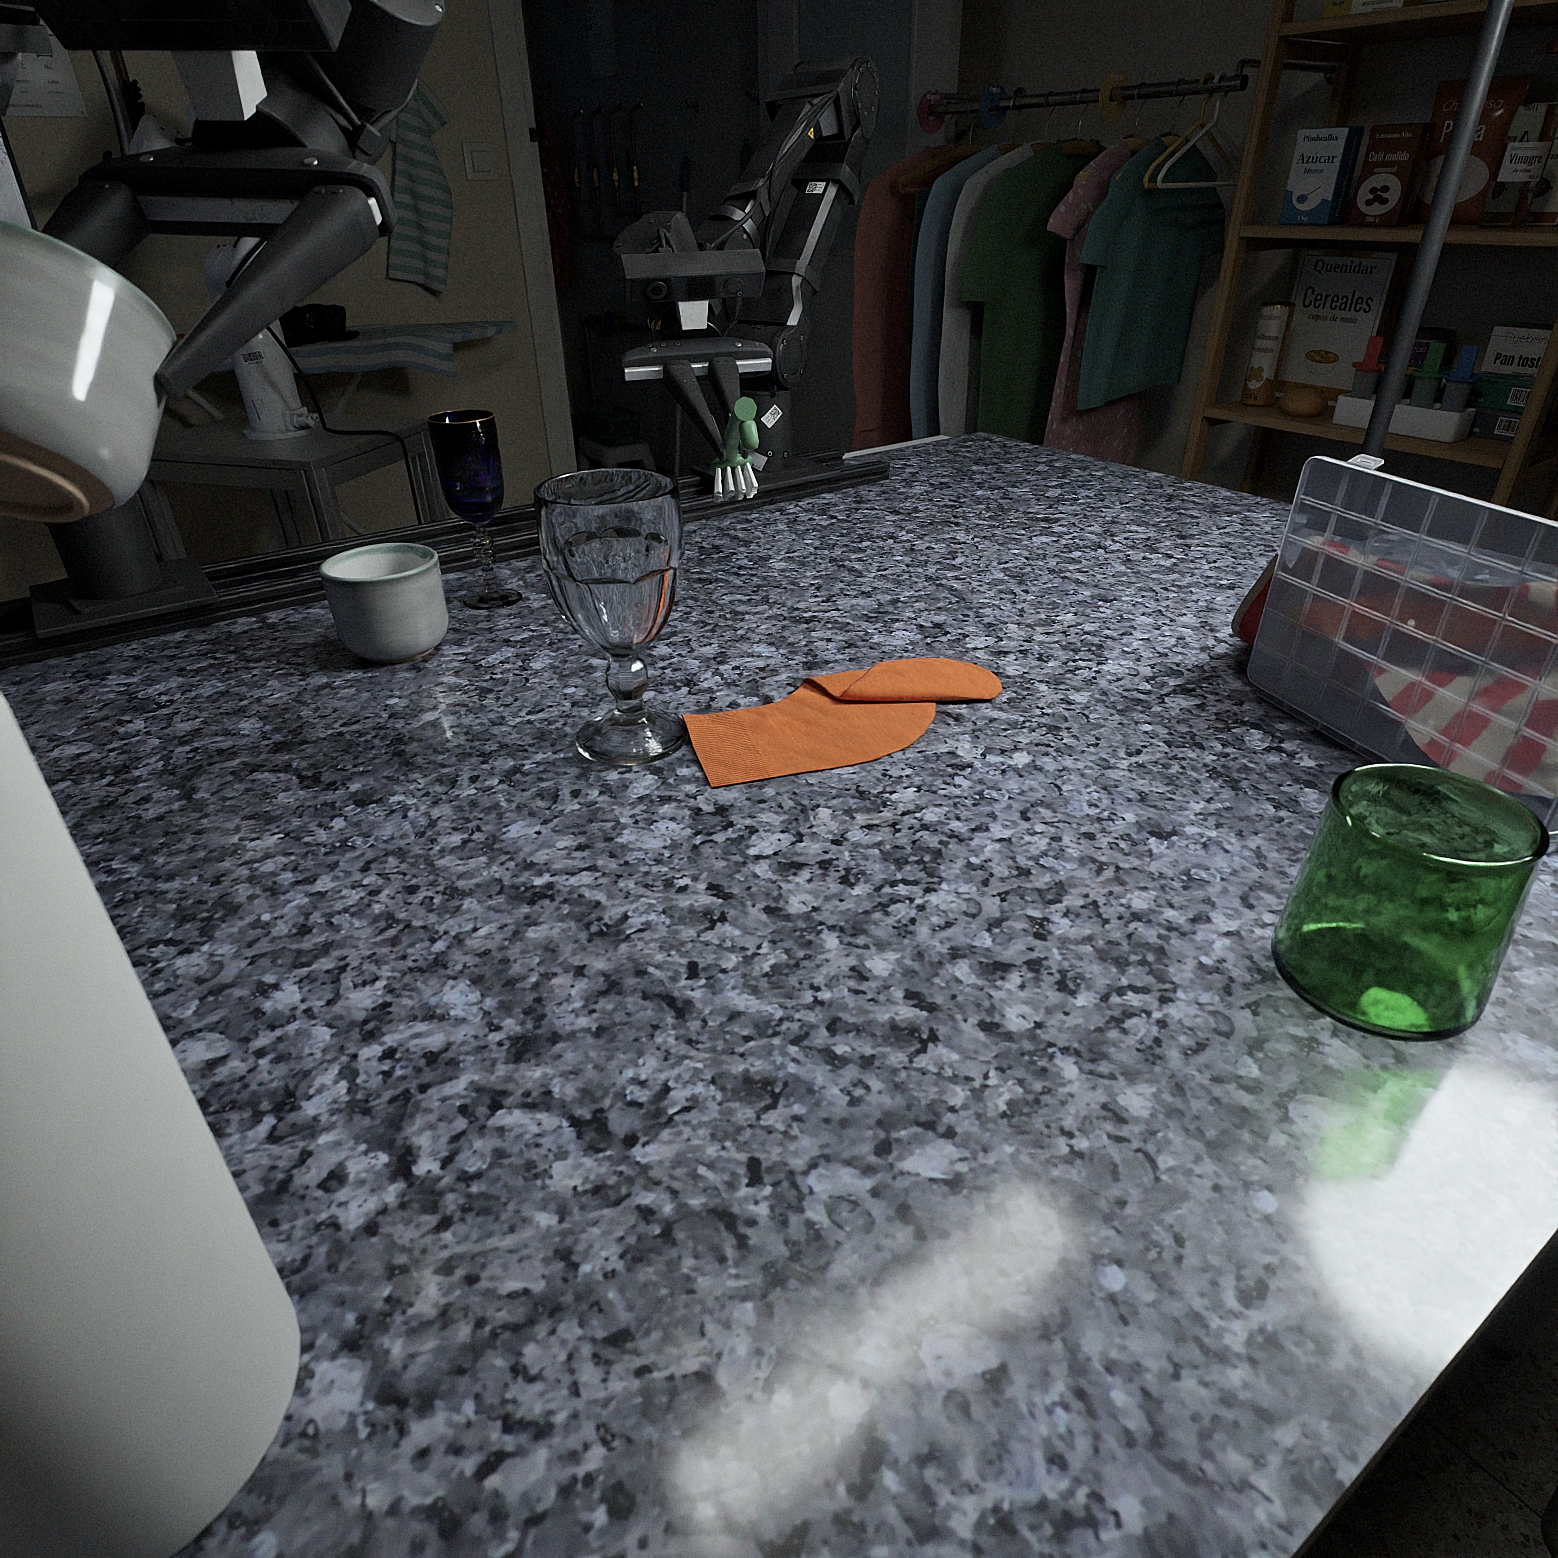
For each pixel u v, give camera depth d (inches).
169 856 21.22
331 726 26.24
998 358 84.34
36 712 27.22
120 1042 8.76
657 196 152.35
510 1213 13.72
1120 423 87.78
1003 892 19.71
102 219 16.49
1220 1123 14.84
